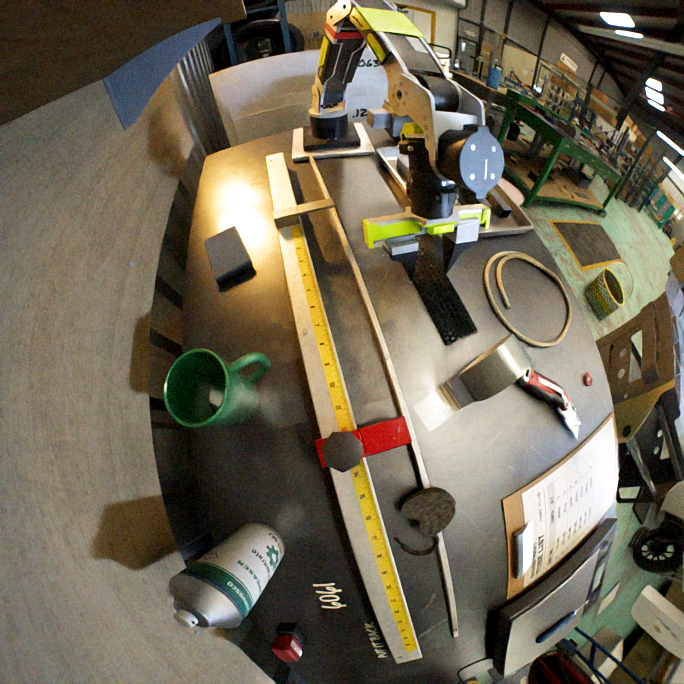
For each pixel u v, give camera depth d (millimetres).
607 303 1102
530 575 169
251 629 242
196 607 76
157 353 415
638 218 2092
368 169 470
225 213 440
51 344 119
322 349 284
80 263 166
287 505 257
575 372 290
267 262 384
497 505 237
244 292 365
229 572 130
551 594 96
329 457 206
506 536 215
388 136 535
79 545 56
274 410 300
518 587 163
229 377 224
